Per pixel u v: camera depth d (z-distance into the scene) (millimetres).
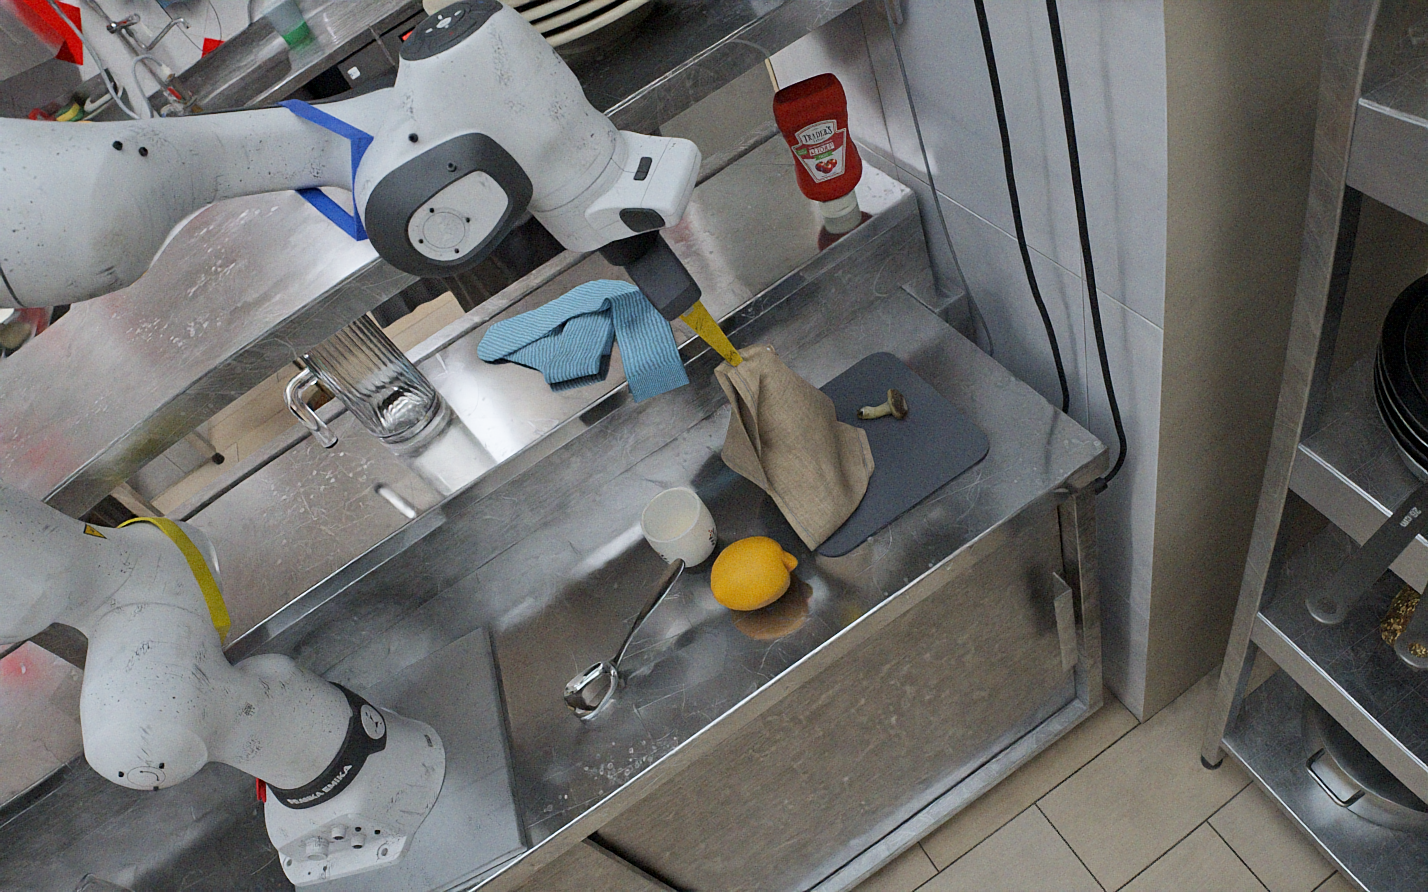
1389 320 724
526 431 1053
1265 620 1019
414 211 549
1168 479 1011
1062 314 967
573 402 1056
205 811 1025
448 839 879
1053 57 723
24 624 575
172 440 772
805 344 1150
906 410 1010
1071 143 688
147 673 624
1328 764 1196
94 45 2965
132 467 767
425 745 927
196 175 559
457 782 917
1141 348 869
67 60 2956
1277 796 1268
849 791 1256
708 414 1143
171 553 707
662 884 1117
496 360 1163
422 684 1014
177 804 1047
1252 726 1345
